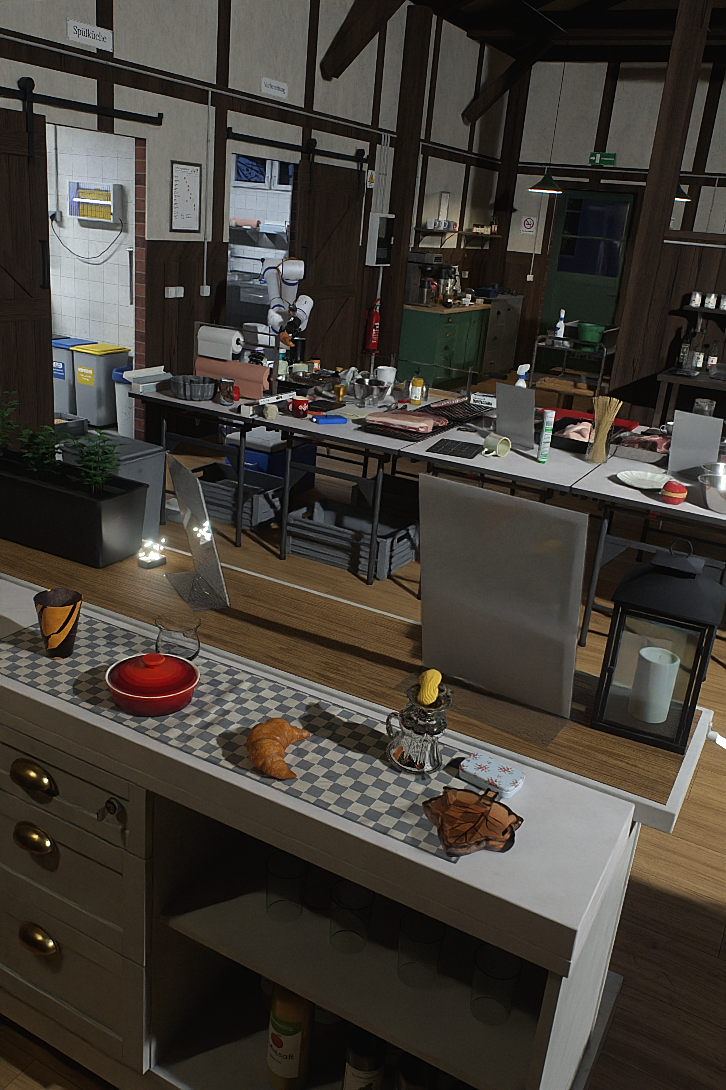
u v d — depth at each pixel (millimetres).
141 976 1617
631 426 5010
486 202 10878
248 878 1708
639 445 4337
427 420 4395
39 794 1620
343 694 1644
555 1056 1356
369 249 8608
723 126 9881
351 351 8840
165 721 1519
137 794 1492
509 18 9134
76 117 5289
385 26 7976
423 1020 1441
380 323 9165
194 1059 1738
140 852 1528
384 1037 1420
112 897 1610
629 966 2322
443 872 1230
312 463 5949
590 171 10641
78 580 2014
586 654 4015
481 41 9717
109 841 1560
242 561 4700
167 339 6442
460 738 1542
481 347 10257
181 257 6367
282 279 6121
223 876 1708
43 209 5187
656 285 6459
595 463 4218
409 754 1432
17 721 1592
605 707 1579
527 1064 1382
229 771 1403
